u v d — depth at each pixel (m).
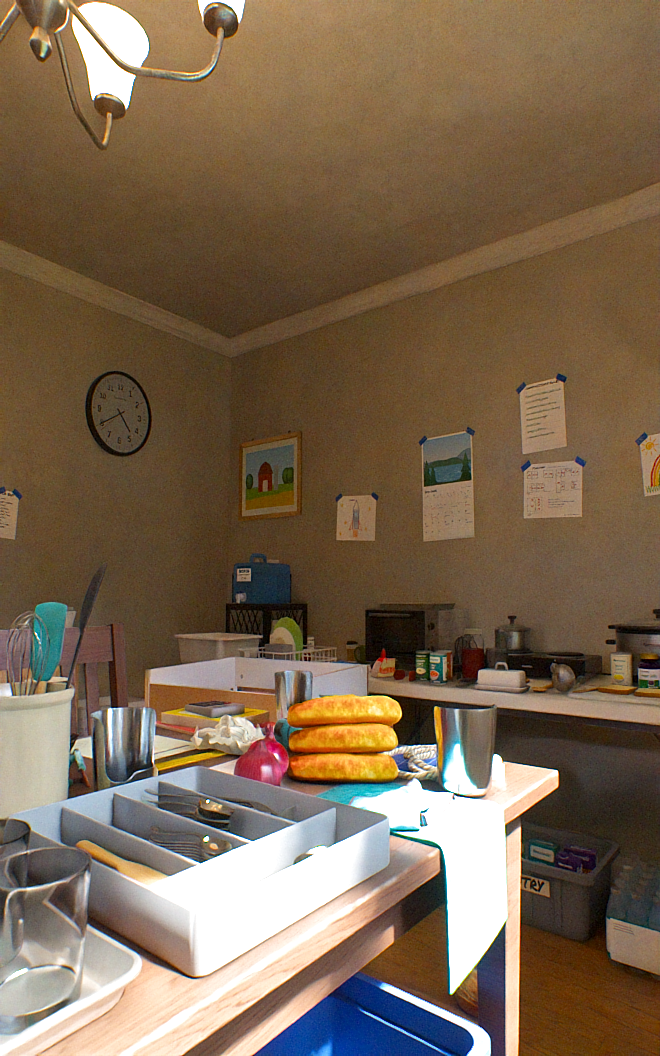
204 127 2.339
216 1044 0.608
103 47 0.977
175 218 2.911
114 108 1.215
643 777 2.628
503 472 3.091
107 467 3.592
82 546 3.452
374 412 3.594
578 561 2.844
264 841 0.733
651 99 2.200
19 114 2.279
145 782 0.939
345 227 2.985
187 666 2.281
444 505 3.283
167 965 0.567
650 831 2.600
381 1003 1.191
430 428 3.361
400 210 2.850
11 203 2.797
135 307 3.732
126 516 3.680
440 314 3.357
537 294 3.026
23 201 2.783
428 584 3.321
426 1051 1.118
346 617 3.644
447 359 3.317
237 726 1.368
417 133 2.368
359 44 1.983
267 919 0.608
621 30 1.933
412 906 0.897
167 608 3.885
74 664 0.934
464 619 3.049
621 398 2.762
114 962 0.539
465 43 1.978
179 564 3.970
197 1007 0.512
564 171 2.576
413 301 3.467
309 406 3.904
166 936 0.569
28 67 2.077
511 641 2.735
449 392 3.300
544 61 2.043
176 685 2.074
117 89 1.205
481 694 2.288
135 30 1.208
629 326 2.756
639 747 2.644
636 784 2.643
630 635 2.394
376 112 2.265
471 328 3.238
